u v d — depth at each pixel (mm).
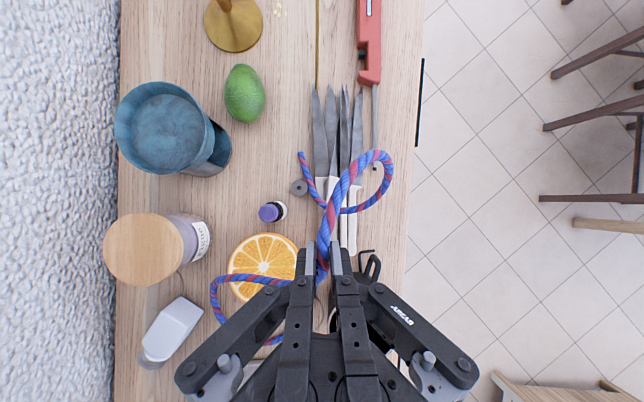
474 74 1183
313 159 359
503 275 1238
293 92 354
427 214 1215
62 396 305
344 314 112
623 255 1243
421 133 1193
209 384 98
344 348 98
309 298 126
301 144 358
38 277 271
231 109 305
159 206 359
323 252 165
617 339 1266
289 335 103
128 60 348
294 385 84
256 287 290
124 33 346
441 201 1212
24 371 262
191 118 272
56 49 275
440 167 1204
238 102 297
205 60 349
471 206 1216
